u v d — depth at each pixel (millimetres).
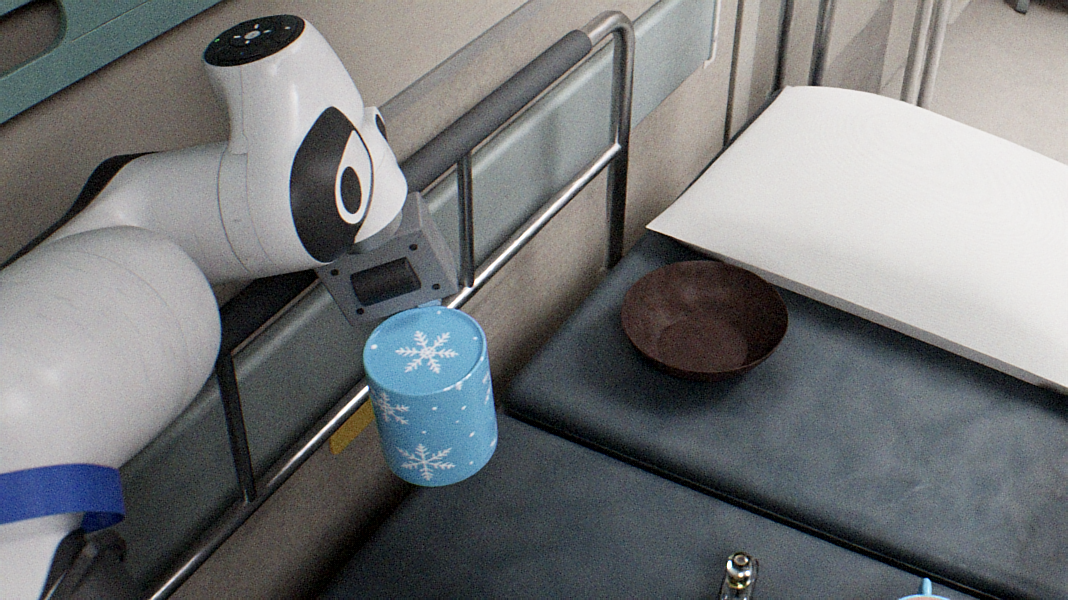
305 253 861
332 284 1035
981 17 3815
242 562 1278
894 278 1513
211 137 1062
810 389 1446
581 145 1691
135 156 867
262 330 1203
